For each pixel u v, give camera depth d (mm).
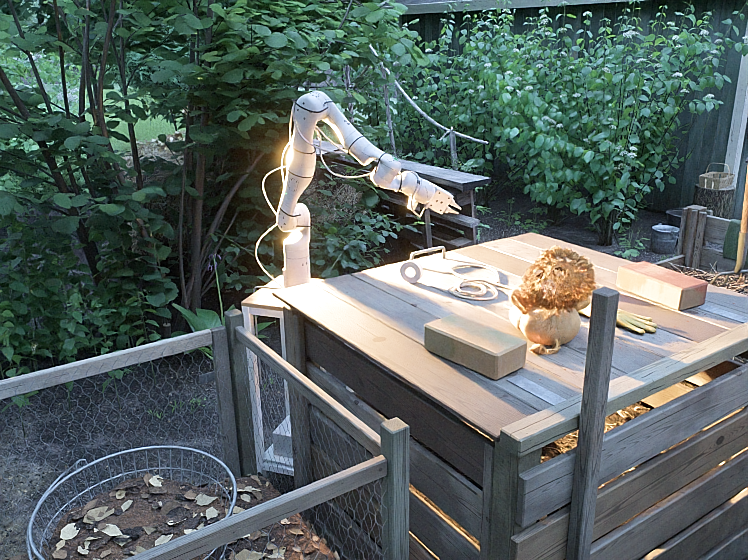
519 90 6048
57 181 3515
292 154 2246
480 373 1575
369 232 4129
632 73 5259
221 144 3833
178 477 2804
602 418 1341
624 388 1459
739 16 5801
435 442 1597
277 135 3774
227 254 4141
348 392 1941
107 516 1471
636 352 1678
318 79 3821
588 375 1315
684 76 5934
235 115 3309
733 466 1850
